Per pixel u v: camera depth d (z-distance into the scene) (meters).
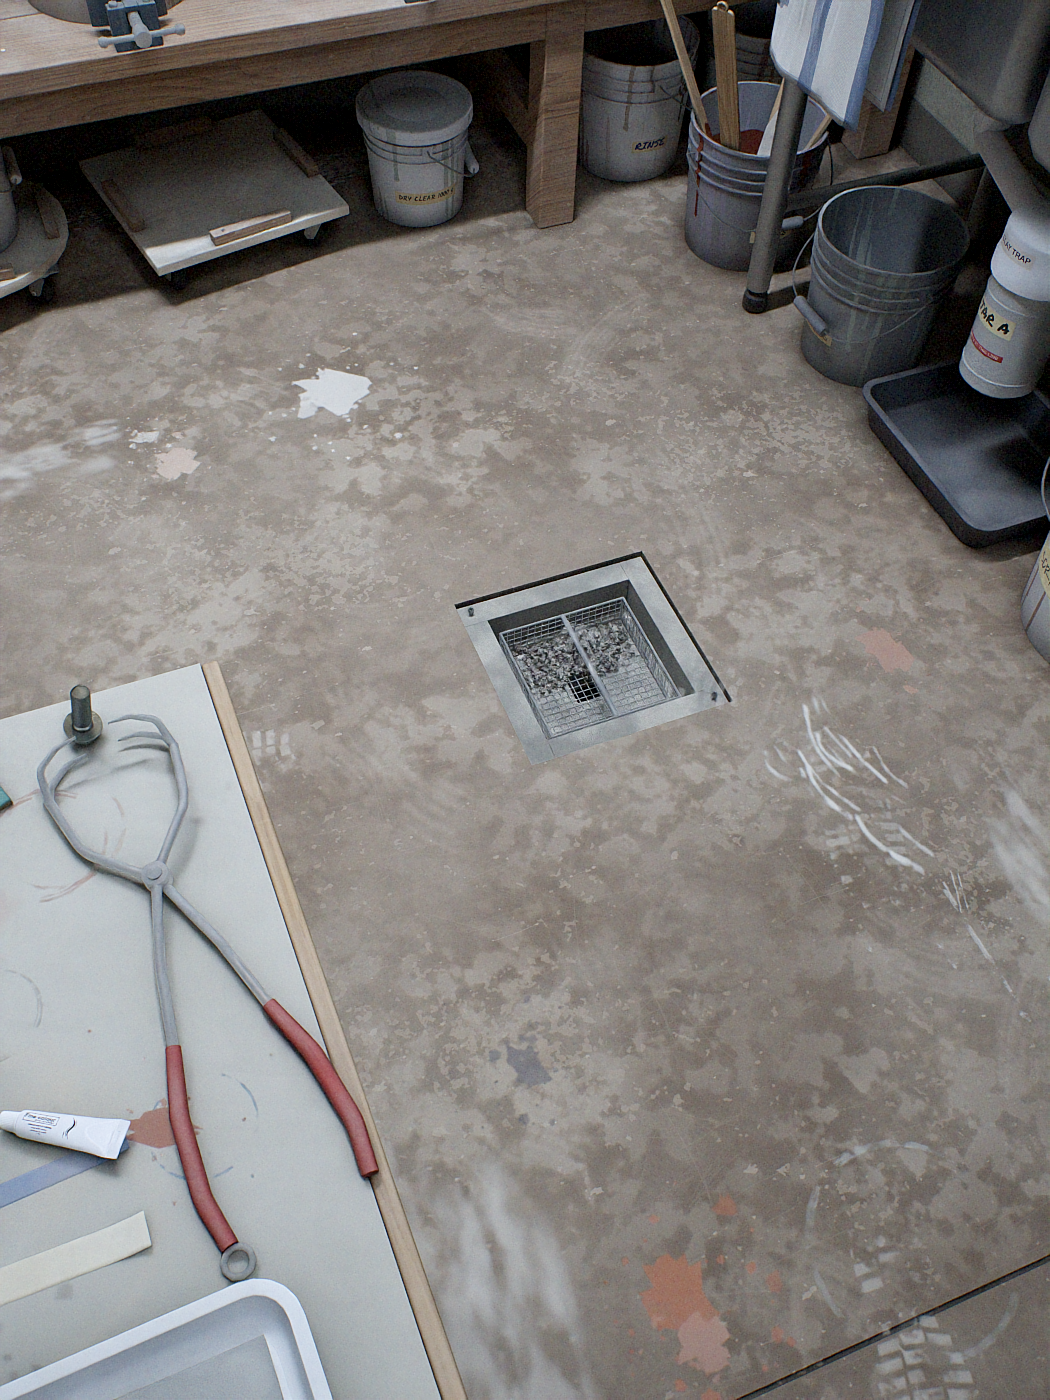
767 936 1.644
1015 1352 1.373
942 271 2.062
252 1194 0.687
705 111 2.365
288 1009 0.746
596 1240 1.428
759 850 1.716
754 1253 1.424
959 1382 1.356
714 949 1.632
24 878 0.790
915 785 1.781
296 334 2.294
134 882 0.790
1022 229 1.772
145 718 0.823
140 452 2.114
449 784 1.763
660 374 2.257
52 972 0.756
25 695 1.830
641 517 2.059
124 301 2.334
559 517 2.054
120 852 0.802
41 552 1.985
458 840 1.713
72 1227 0.675
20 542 1.995
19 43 1.953
